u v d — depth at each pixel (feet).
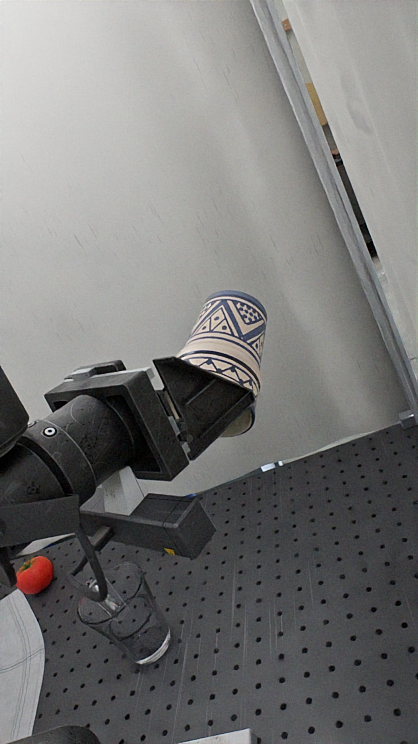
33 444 1.019
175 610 2.134
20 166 2.148
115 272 2.308
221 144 2.056
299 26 1.633
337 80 1.347
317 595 1.869
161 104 2.008
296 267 2.224
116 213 2.213
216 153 2.076
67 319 2.437
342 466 2.414
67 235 2.254
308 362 2.436
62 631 2.351
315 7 1.253
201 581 2.207
